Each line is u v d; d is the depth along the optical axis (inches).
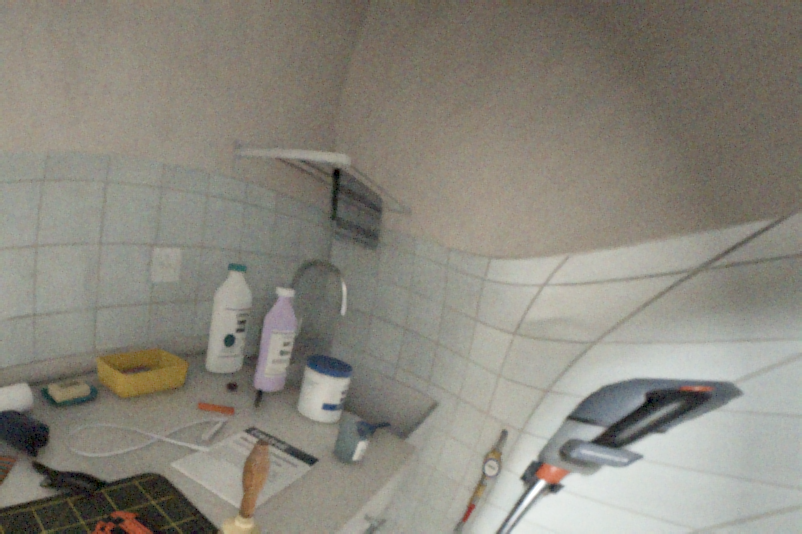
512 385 35.75
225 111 32.05
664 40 28.30
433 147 35.82
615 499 32.10
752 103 26.93
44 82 20.95
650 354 29.21
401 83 36.89
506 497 38.24
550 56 30.70
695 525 30.56
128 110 26.29
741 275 27.29
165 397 33.23
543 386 33.27
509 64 31.91
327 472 25.00
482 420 40.46
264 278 47.24
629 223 28.86
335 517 20.81
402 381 51.14
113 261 33.61
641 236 28.67
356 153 43.65
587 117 29.65
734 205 27.19
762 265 27.01
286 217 45.25
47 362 33.17
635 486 31.29
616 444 26.83
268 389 36.24
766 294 27.09
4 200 24.64
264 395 35.64
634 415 26.46
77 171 27.21
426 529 50.65
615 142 29.02
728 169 27.22
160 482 22.59
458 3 33.95
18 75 19.88
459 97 33.87
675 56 28.08
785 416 27.75
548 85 30.68
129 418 29.35
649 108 28.41
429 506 50.02
